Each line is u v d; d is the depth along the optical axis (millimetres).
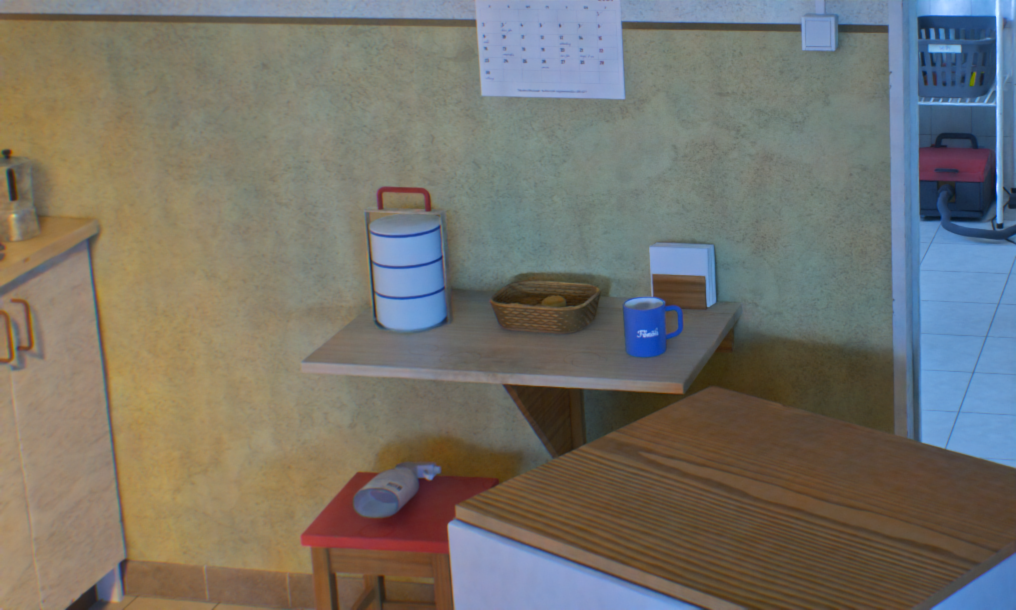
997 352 6016
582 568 3008
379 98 4237
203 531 4615
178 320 4486
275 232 4375
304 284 4391
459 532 3161
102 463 4534
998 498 3140
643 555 2994
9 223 4273
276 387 4474
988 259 6862
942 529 3043
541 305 4063
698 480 3243
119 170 4422
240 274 4421
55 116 4424
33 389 4265
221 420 4528
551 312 3999
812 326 4149
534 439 4362
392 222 4061
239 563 4615
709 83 4065
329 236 4347
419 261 4030
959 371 5878
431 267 4050
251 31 4264
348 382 4429
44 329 4298
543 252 4243
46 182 4472
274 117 4304
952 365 5926
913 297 4158
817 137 4043
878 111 4001
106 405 4543
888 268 4080
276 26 4248
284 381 4465
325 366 3910
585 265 4229
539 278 4261
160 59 4330
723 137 4088
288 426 4493
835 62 3995
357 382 4424
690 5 4032
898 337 4105
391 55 4206
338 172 4303
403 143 4252
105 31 4342
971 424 5499
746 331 4185
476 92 4184
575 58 4111
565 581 3026
